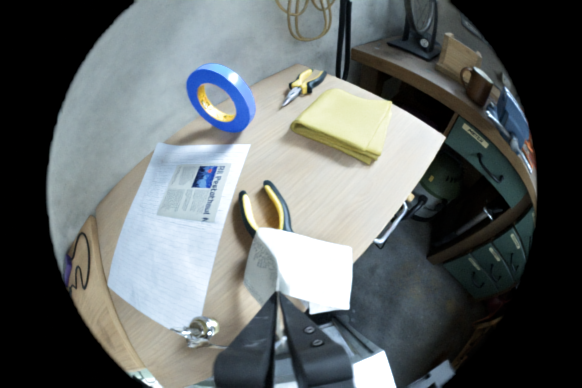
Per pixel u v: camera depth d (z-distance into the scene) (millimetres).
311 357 57
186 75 303
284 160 285
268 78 428
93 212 292
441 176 762
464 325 664
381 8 475
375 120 280
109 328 156
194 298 195
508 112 185
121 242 241
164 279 208
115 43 147
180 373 139
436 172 779
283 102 346
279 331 128
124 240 243
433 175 791
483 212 504
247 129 332
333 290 178
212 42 290
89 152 230
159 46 225
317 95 366
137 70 225
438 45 584
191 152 321
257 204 252
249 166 287
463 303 752
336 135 270
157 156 323
